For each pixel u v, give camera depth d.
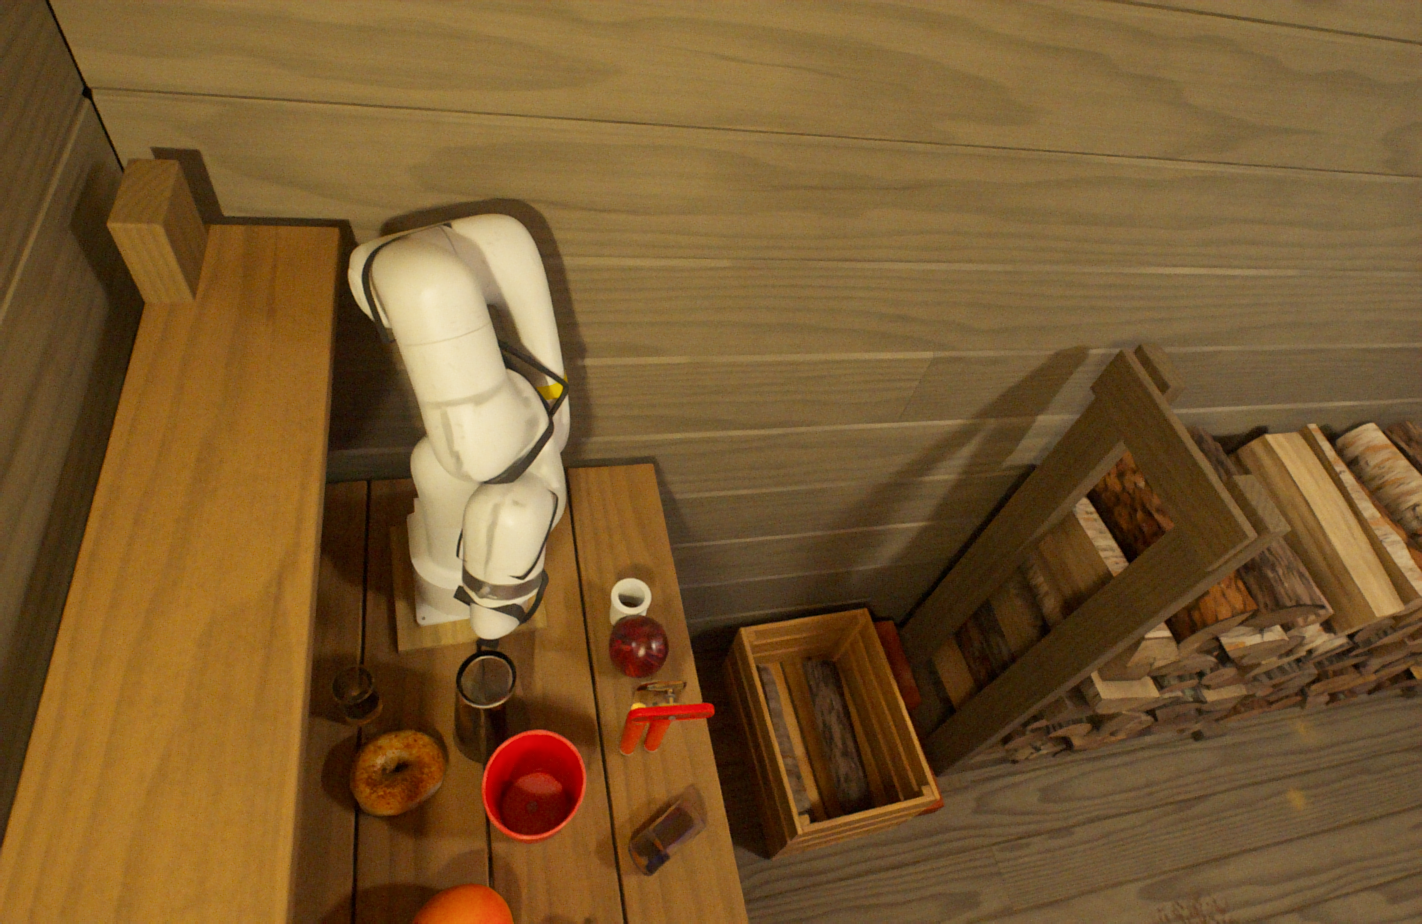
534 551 0.753
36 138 0.594
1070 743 1.727
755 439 1.310
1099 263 1.148
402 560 1.033
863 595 1.934
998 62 0.851
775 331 1.112
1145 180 1.037
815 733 1.915
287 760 0.497
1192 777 2.066
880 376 1.248
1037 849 1.872
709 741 0.987
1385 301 1.396
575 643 1.026
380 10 0.679
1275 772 2.126
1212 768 2.094
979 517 1.739
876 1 0.768
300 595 0.560
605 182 0.862
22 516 0.545
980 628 1.763
